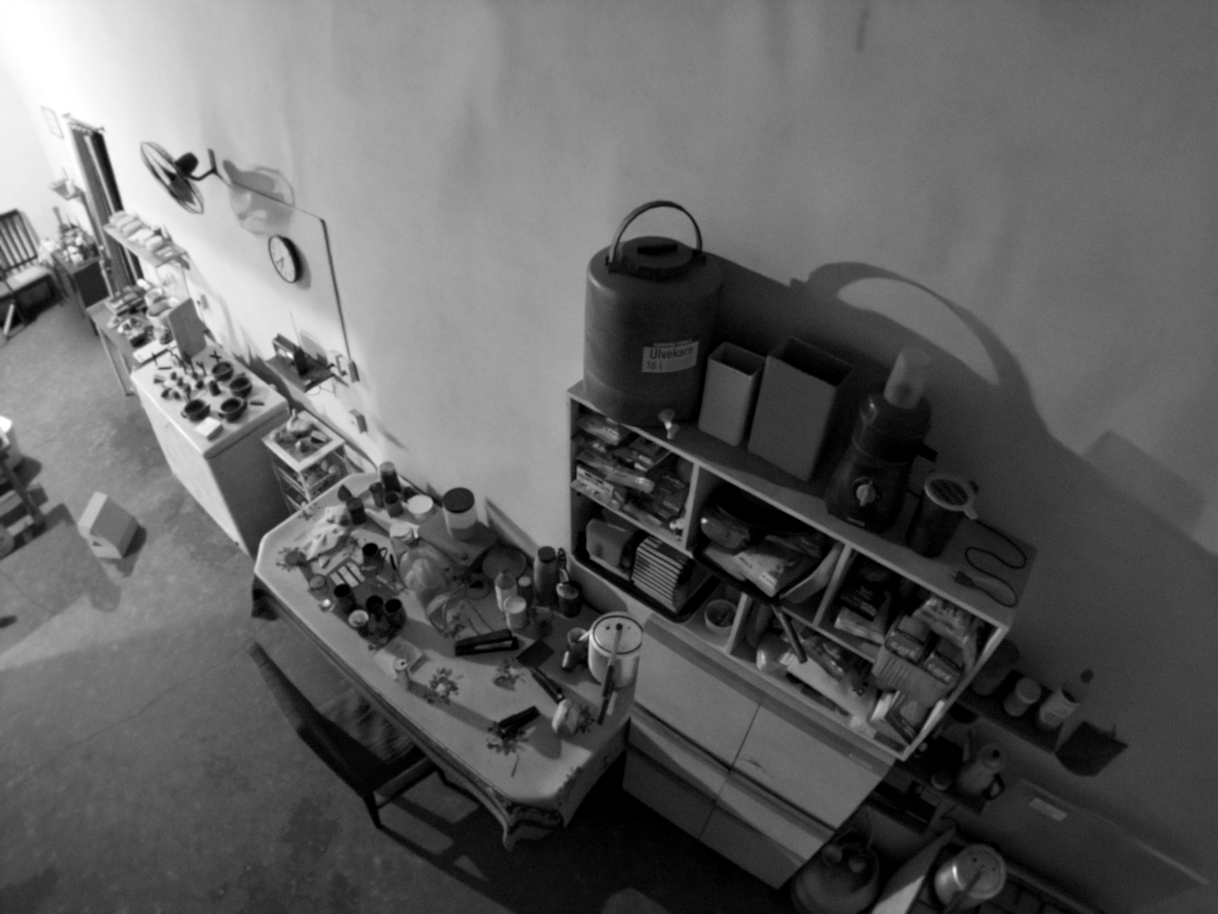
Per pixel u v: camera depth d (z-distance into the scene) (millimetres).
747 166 1545
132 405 5140
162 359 4072
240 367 4027
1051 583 1591
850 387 1697
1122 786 1725
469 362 2658
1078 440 1372
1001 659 1654
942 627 1581
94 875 2599
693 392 1755
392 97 2128
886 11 1153
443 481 3322
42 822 2736
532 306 2266
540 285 2189
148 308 4560
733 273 1733
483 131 1976
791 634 1719
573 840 3053
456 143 2071
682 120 1576
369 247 2675
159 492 4469
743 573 1836
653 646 2255
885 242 1440
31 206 5894
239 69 2605
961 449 1584
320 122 2442
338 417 3738
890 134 1299
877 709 1869
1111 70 958
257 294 3630
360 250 2727
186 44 2788
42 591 3746
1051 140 1097
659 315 1563
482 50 1803
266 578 3057
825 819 2207
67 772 2937
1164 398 1191
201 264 4006
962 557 1551
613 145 1735
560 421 2500
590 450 1987
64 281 5765
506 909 2784
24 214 5869
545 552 2904
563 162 1864
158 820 2849
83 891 2544
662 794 2914
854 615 1736
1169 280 1076
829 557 1713
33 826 2718
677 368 1670
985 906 2044
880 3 1150
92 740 3093
